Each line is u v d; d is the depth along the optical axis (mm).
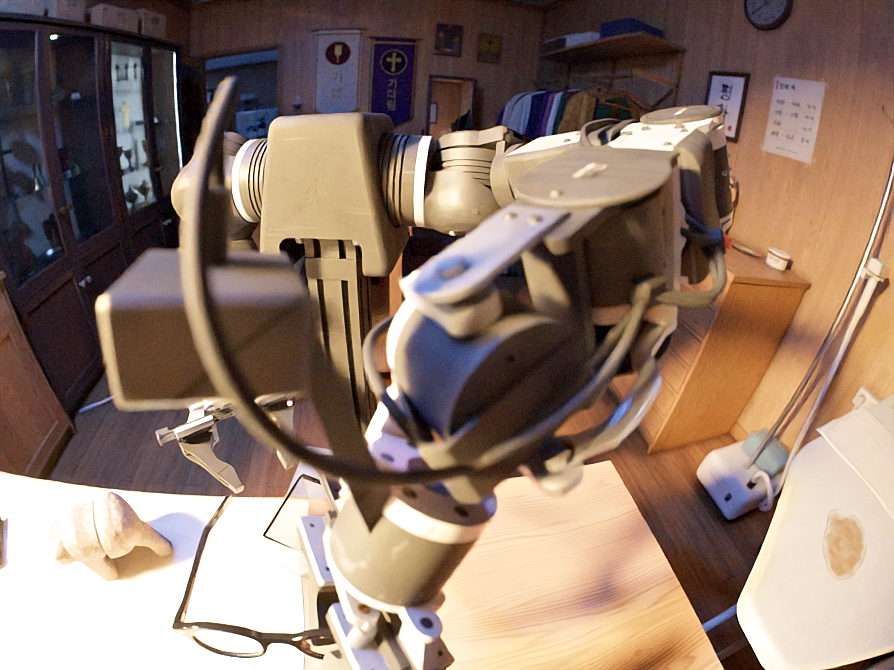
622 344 122
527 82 3694
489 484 112
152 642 214
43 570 216
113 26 1193
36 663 128
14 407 859
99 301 1605
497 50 3414
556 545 377
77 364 1393
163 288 56
